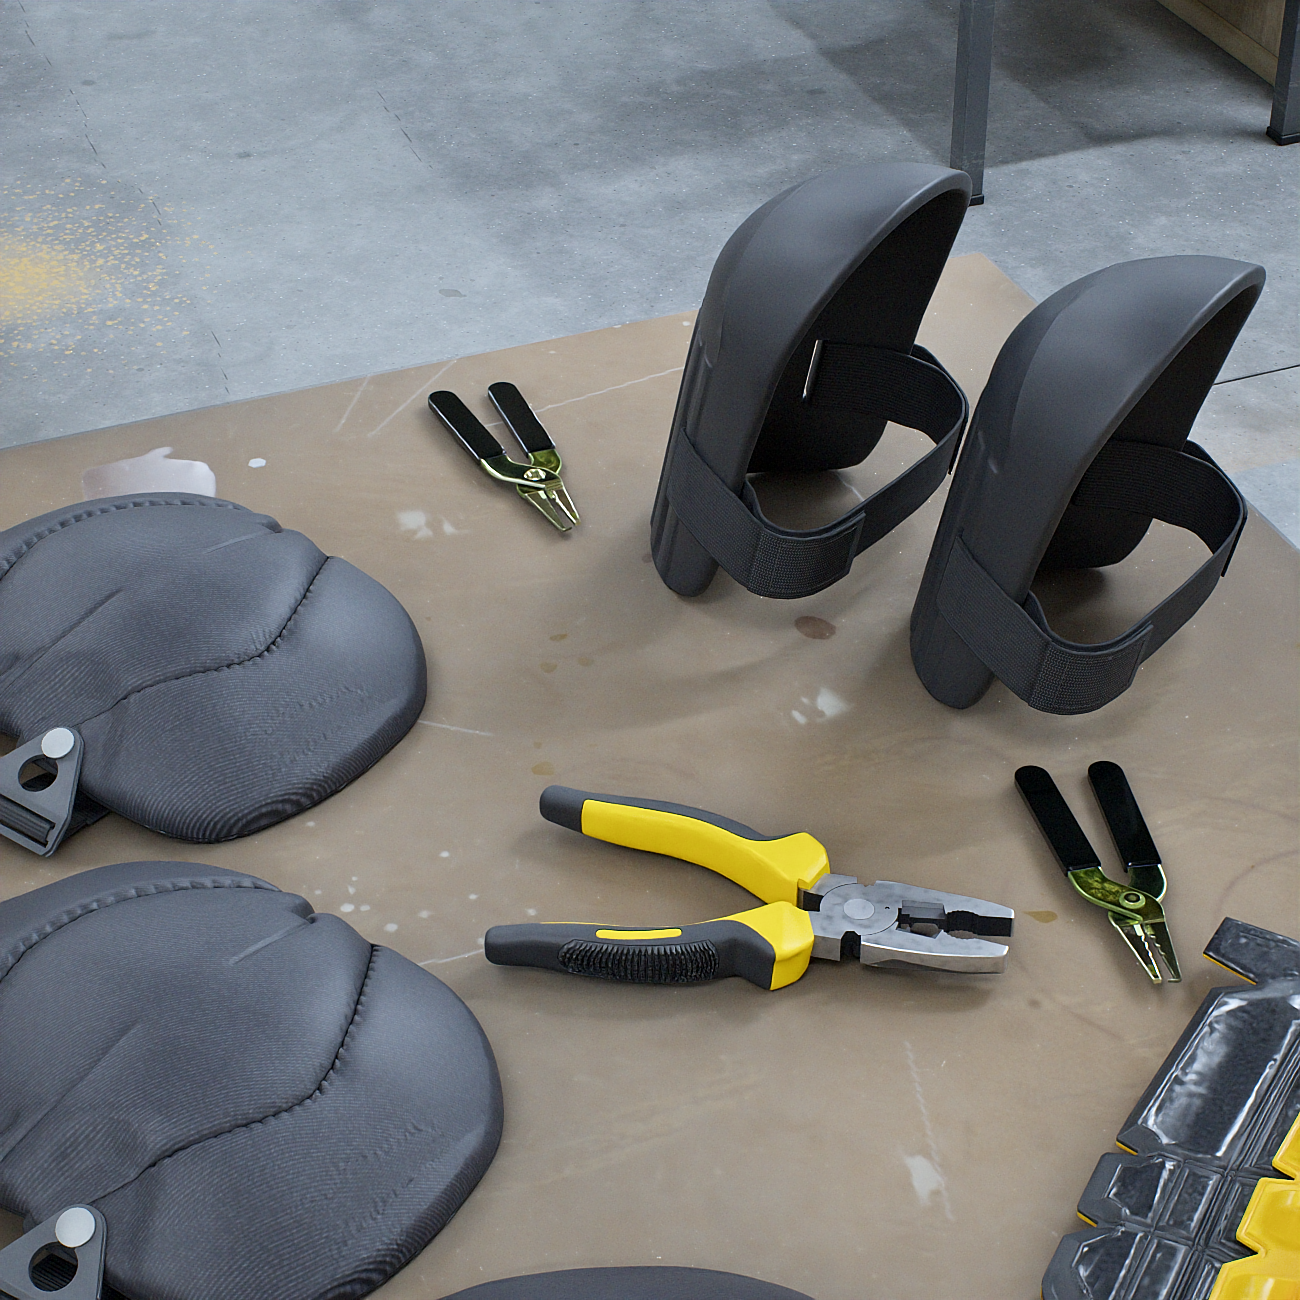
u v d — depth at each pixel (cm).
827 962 114.0
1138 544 137.5
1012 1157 105.5
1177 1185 101.4
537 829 120.6
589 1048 110.1
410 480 142.1
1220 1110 104.5
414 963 109.2
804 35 376.9
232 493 141.1
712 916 116.2
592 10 383.3
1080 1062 109.5
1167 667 129.6
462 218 336.1
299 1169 100.1
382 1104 102.8
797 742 125.3
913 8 383.9
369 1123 102.2
